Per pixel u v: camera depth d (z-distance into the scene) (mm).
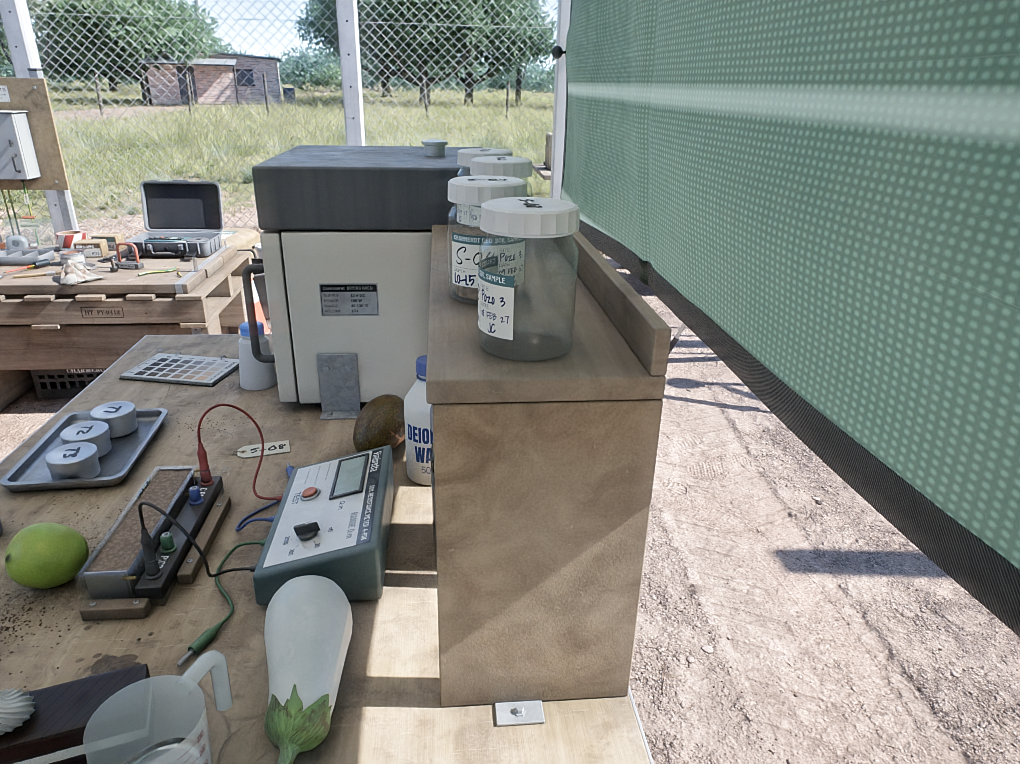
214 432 1035
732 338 563
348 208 984
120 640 651
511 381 473
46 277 2737
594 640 572
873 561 2071
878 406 380
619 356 516
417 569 753
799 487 2448
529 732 567
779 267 465
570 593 551
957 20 305
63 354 2783
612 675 590
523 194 608
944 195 316
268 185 962
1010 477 298
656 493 2393
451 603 544
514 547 528
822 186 410
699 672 1666
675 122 645
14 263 2882
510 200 503
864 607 1886
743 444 2734
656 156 710
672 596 1913
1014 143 280
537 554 533
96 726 470
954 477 330
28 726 515
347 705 588
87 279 2670
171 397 1145
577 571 543
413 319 1057
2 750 500
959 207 307
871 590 1951
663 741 1489
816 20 412
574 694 595
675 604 1883
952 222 311
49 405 2942
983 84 293
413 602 706
